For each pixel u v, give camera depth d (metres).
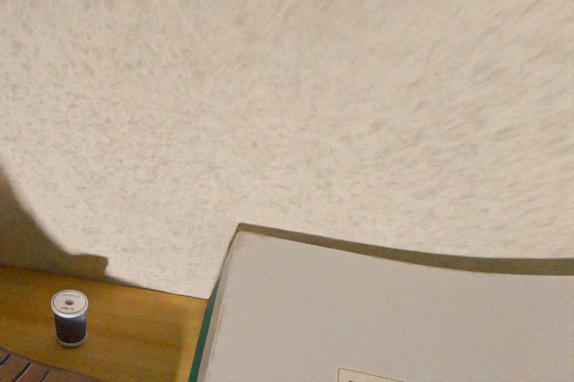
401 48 0.234
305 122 0.262
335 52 0.235
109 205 0.350
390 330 0.280
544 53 0.239
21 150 0.320
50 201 0.359
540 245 0.316
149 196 0.334
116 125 0.287
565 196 0.289
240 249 0.316
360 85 0.244
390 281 0.304
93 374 0.377
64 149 0.312
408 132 0.260
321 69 0.240
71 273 0.439
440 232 0.312
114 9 0.235
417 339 0.276
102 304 0.421
